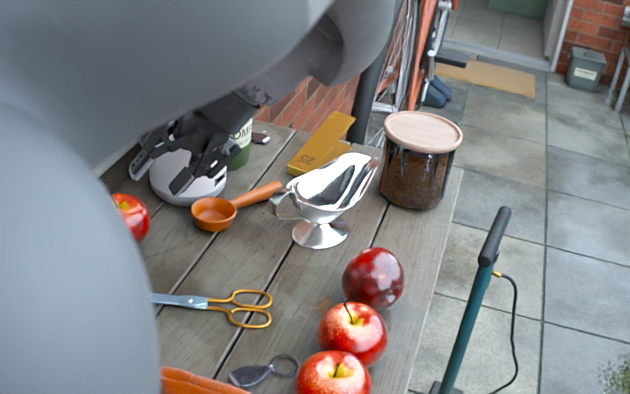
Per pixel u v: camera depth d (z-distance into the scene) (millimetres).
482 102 3584
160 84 311
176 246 892
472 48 4328
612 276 2376
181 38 288
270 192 997
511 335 1619
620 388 1902
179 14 279
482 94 3681
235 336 766
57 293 216
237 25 290
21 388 202
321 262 897
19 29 267
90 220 239
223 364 741
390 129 993
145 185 1007
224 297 818
